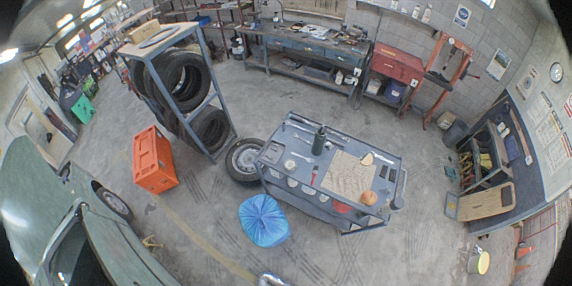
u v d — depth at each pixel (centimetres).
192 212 166.8
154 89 110.2
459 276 95.6
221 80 302.2
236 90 282.3
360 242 146.9
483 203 112.2
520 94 78.4
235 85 290.7
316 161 105.6
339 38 214.0
